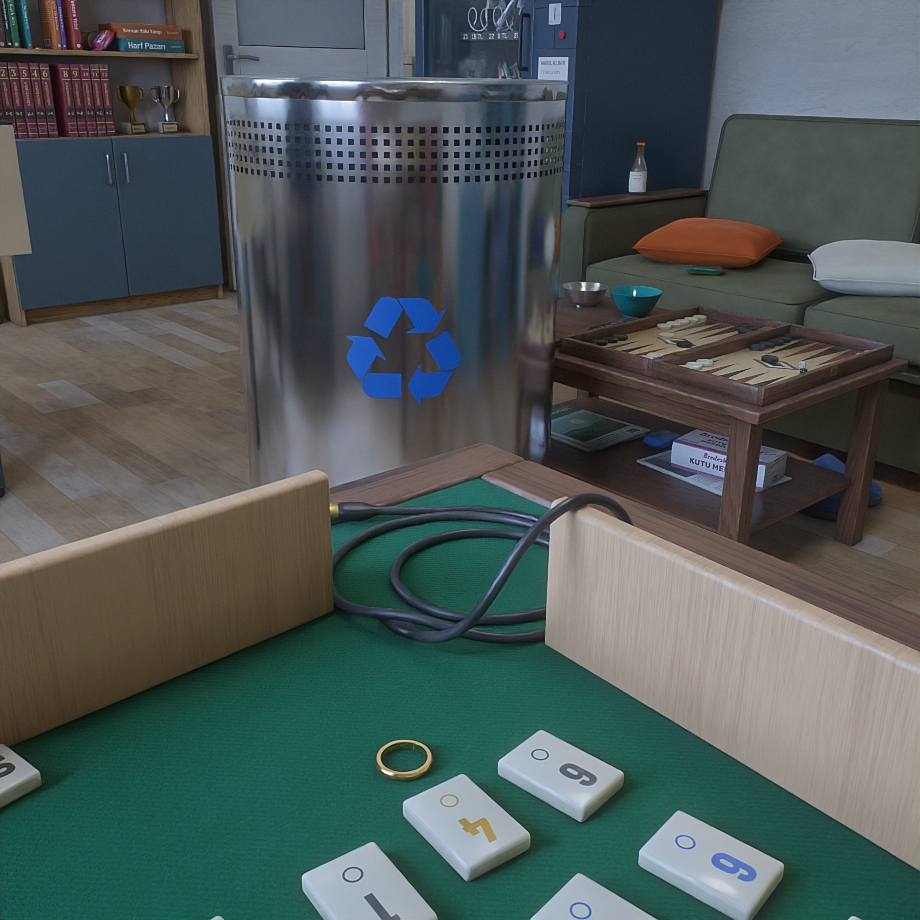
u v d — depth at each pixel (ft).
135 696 1.373
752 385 6.035
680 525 1.889
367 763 1.246
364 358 5.435
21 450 9.134
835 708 1.125
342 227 5.202
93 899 1.041
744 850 1.084
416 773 1.214
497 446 5.837
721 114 12.041
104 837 1.124
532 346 5.834
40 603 1.240
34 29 13.368
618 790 1.202
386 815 1.160
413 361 5.444
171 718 1.327
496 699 1.375
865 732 1.101
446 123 5.040
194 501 8.109
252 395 6.008
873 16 10.478
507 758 1.222
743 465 6.146
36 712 1.277
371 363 5.441
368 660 1.462
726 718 1.254
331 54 15.692
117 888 1.055
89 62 13.930
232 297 15.337
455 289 5.360
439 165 5.102
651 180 11.688
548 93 5.375
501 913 1.028
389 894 1.020
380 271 5.259
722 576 1.215
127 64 14.270
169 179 14.094
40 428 9.692
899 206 9.865
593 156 10.935
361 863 1.059
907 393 8.235
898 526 7.830
